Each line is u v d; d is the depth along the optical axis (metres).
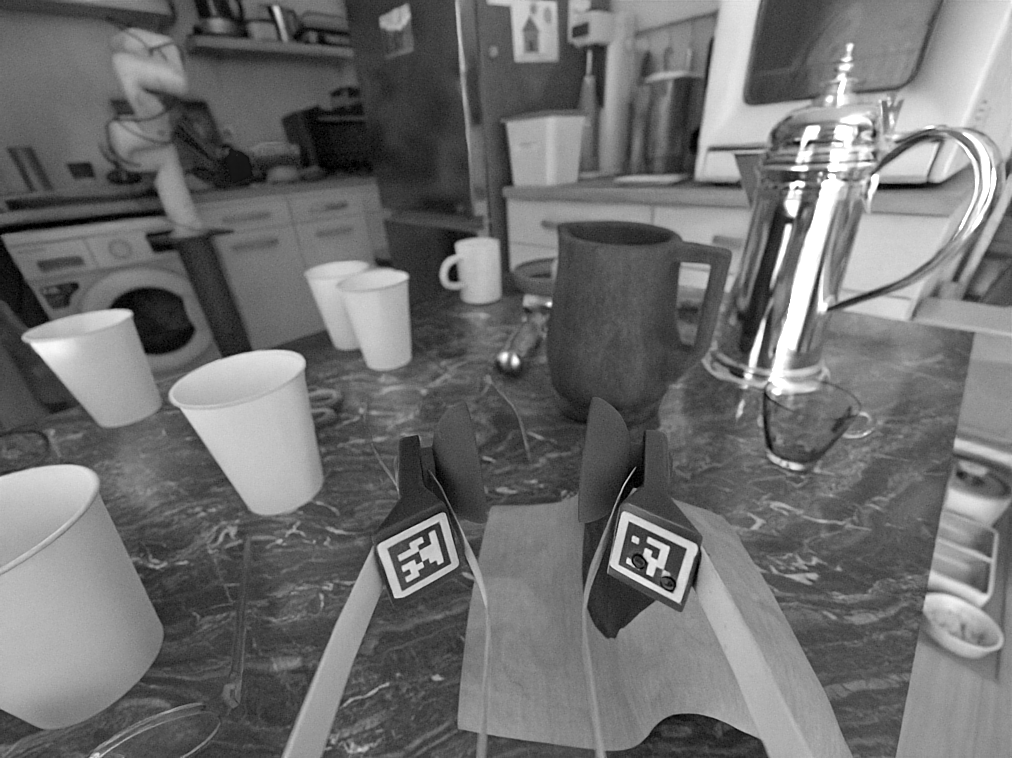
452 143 1.265
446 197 1.378
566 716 0.207
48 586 0.186
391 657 0.238
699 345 0.355
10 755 0.208
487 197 1.337
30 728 0.218
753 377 0.463
